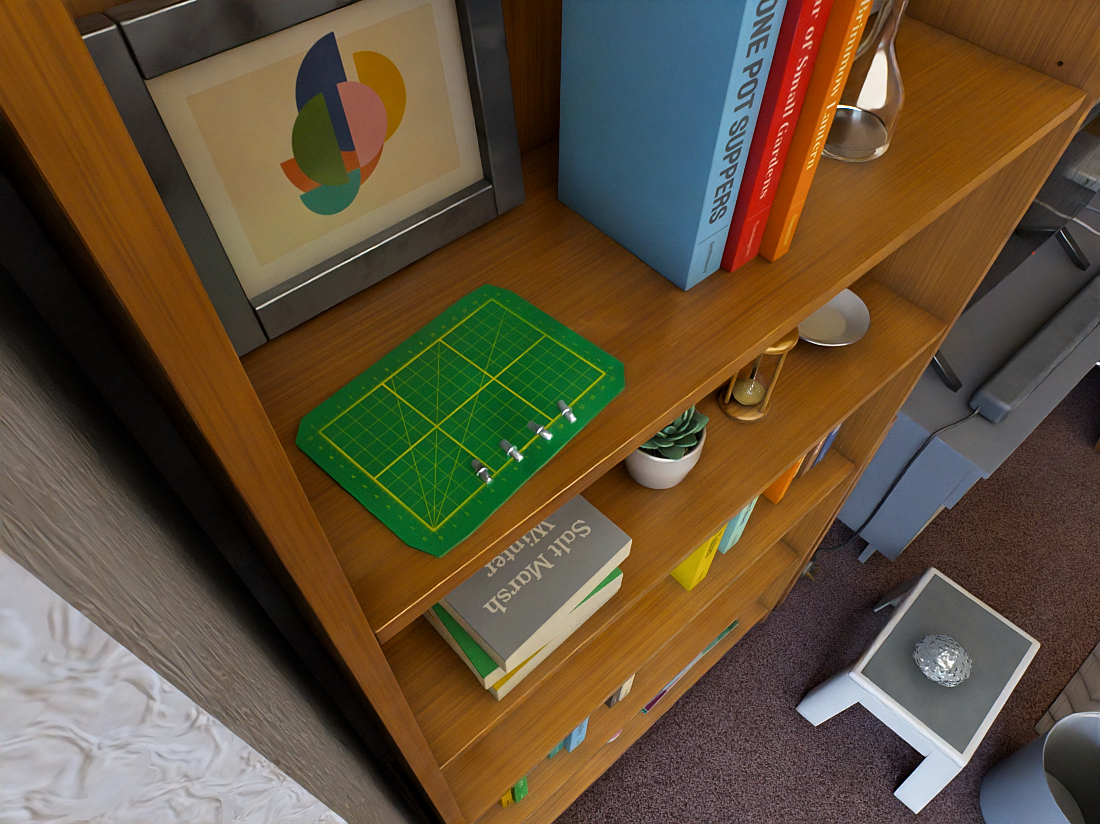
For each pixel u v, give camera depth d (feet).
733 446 2.673
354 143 1.565
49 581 0.286
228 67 1.330
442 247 1.836
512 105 1.731
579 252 1.824
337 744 1.450
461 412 1.529
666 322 1.687
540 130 2.052
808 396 2.804
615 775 4.999
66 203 0.494
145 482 1.179
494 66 1.644
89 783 0.379
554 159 2.044
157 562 0.645
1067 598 5.722
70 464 0.540
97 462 0.716
